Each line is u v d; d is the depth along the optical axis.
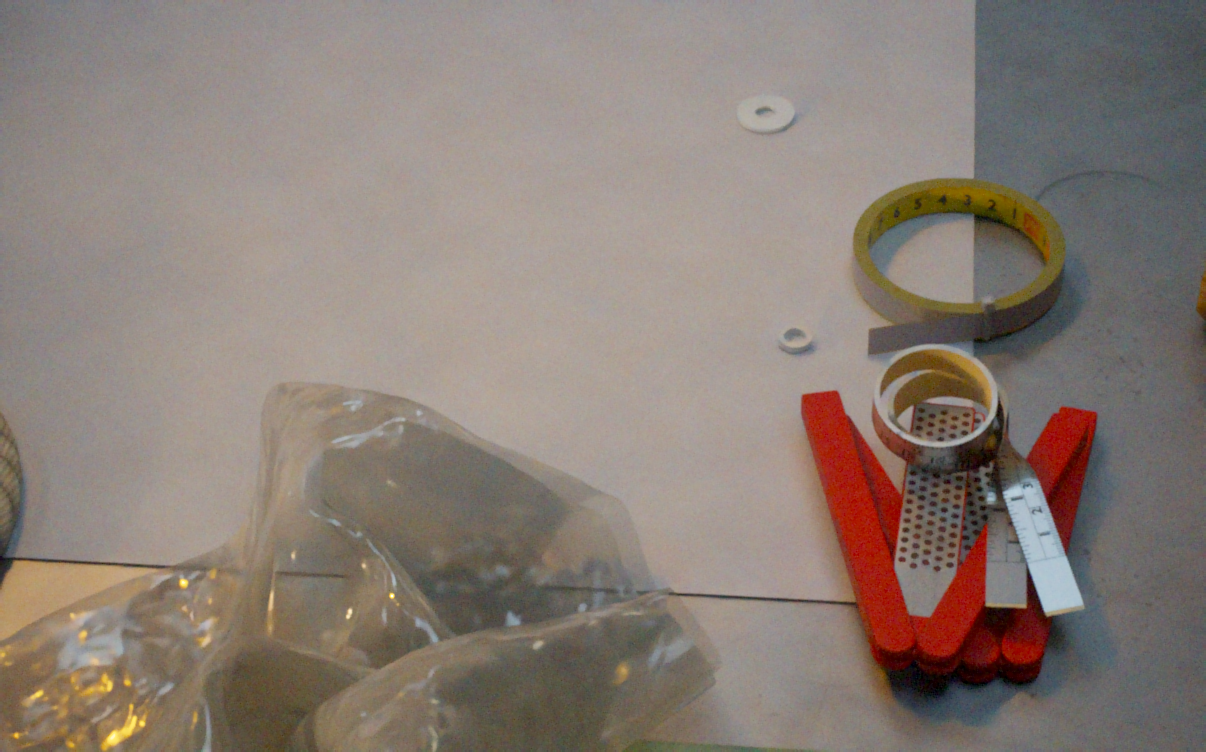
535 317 0.951
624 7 1.100
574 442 0.901
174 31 1.100
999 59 1.063
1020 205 0.970
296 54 1.084
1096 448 0.890
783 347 0.931
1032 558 0.824
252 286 0.971
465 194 1.008
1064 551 0.841
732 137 1.029
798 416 0.906
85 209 1.010
